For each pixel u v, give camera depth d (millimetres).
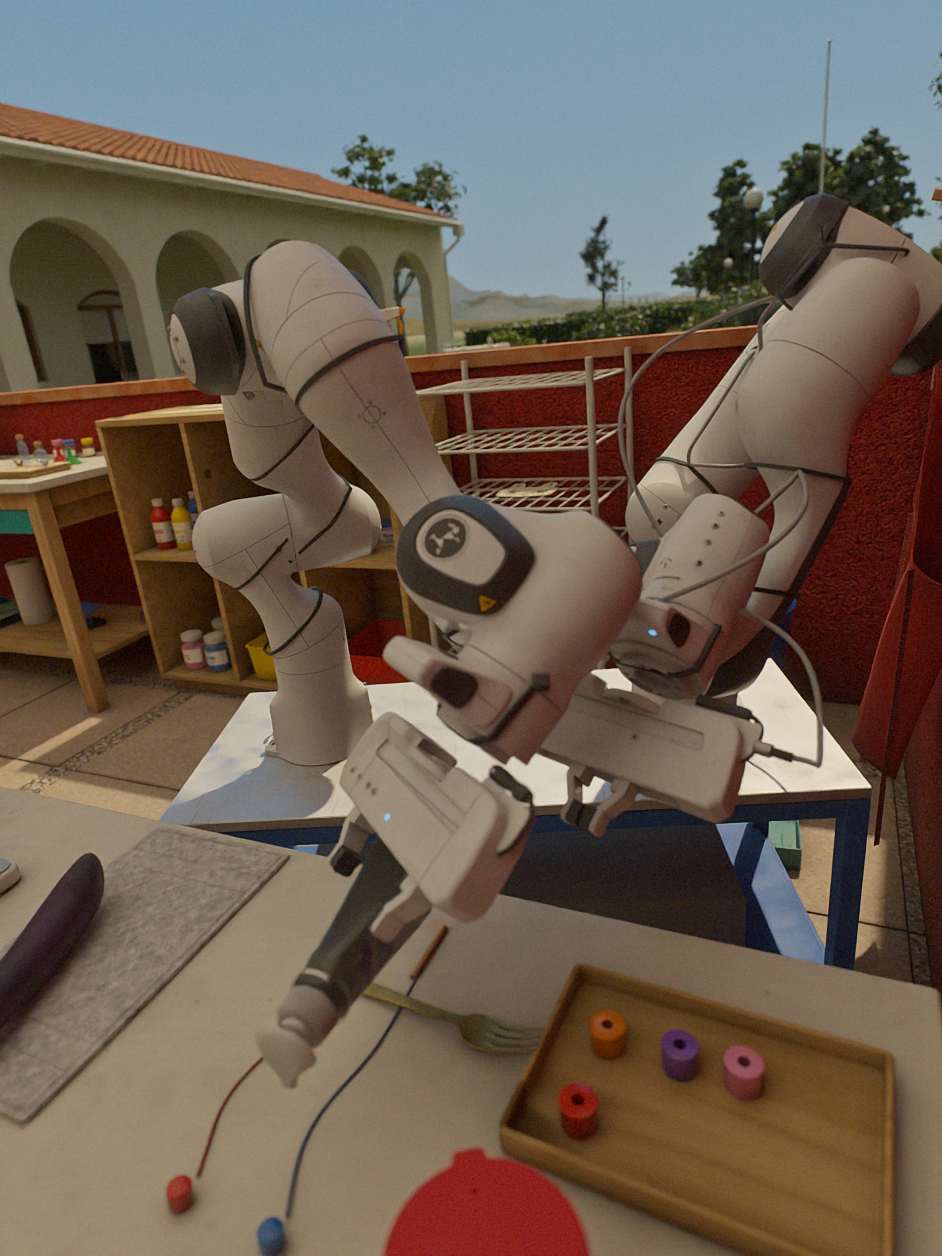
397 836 533
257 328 705
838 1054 527
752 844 1388
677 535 685
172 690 2671
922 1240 428
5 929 742
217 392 798
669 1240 440
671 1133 492
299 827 1028
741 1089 505
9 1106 556
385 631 2579
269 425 921
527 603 545
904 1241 429
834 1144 476
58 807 941
